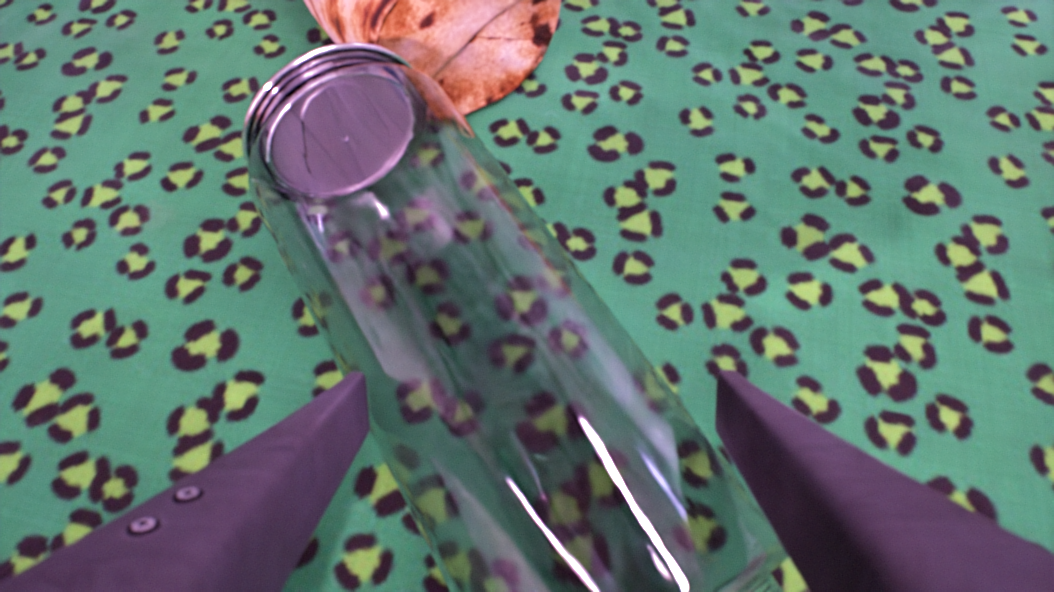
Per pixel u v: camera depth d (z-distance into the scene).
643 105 0.260
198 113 0.264
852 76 0.266
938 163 0.242
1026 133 0.249
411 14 0.211
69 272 0.228
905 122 0.253
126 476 0.192
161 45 0.286
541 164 0.247
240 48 0.283
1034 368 0.201
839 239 0.227
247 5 0.298
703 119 0.256
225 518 0.087
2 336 0.216
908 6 0.287
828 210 0.233
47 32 0.292
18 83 0.276
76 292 0.224
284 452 0.107
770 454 0.112
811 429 0.111
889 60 0.270
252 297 0.221
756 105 0.259
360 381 0.145
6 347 0.214
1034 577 0.070
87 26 0.294
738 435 0.130
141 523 0.084
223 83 0.273
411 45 0.220
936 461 0.188
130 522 0.086
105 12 0.298
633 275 0.222
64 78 0.277
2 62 0.283
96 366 0.210
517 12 0.235
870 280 0.218
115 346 0.213
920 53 0.272
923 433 0.192
